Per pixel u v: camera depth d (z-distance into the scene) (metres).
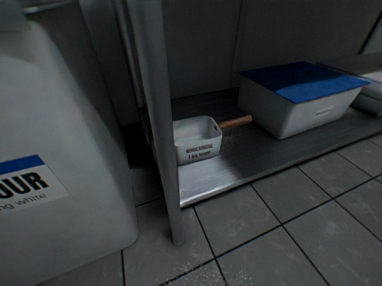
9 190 0.274
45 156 0.264
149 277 0.557
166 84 0.248
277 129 0.664
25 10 0.180
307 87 0.644
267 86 0.649
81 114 0.279
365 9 1.171
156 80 0.235
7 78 0.194
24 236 0.345
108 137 0.462
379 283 0.548
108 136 0.466
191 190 0.503
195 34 0.850
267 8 0.910
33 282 0.455
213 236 0.652
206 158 0.589
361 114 0.827
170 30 0.797
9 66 0.189
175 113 0.828
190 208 0.737
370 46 1.428
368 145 1.052
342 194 0.794
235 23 0.892
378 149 1.025
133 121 1.003
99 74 0.607
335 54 1.323
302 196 0.784
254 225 0.684
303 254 0.608
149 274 0.563
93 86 0.439
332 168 0.911
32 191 0.291
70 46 0.317
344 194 0.792
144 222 0.691
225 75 1.057
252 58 1.058
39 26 0.204
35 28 0.197
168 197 0.424
